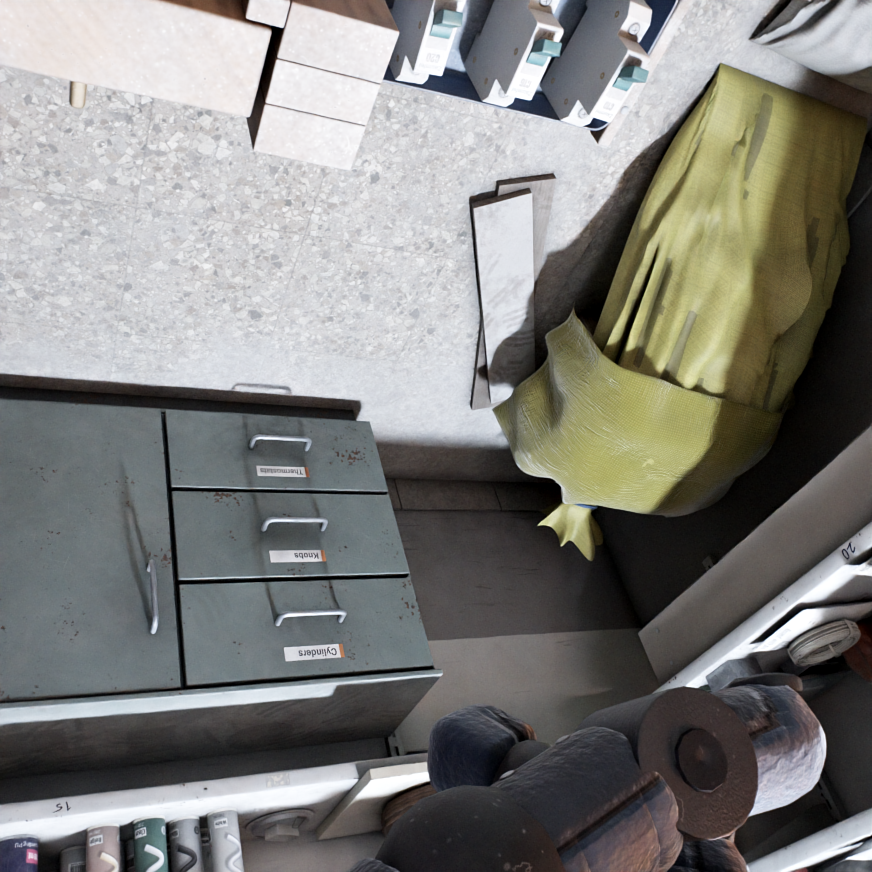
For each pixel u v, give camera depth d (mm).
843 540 1327
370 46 308
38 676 1302
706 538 2082
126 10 279
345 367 1884
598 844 90
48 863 1366
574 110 544
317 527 1684
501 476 2405
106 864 1241
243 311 1683
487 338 1871
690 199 1556
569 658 2118
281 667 1463
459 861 84
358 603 1605
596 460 1677
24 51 281
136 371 1740
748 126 1534
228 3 297
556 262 1791
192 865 1300
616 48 508
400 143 1472
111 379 1741
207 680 1399
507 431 1838
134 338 1670
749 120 1530
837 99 1633
